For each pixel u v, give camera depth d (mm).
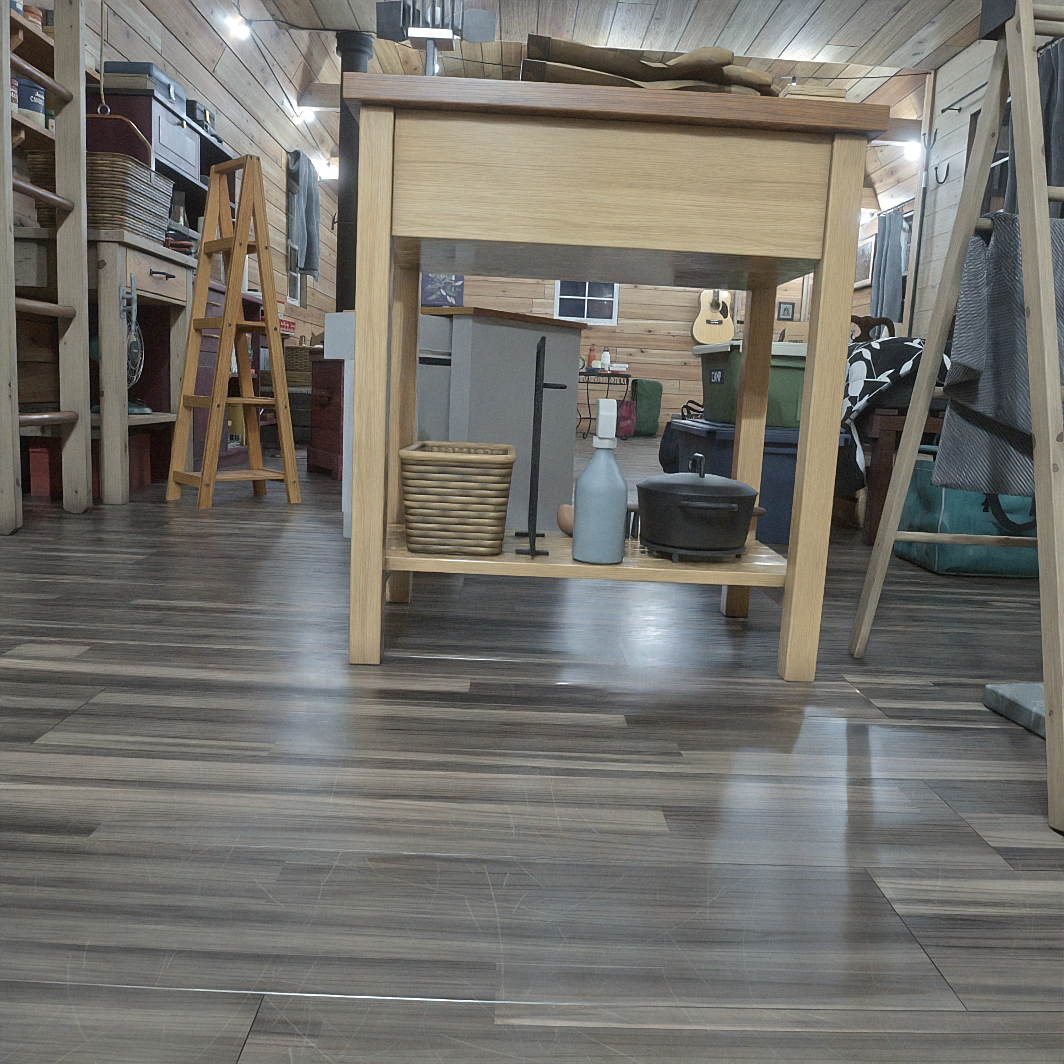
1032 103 965
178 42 4107
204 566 1885
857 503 2966
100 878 710
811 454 1251
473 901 708
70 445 2443
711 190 1202
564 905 709
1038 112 964
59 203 2270
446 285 8424
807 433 1252
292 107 5775
